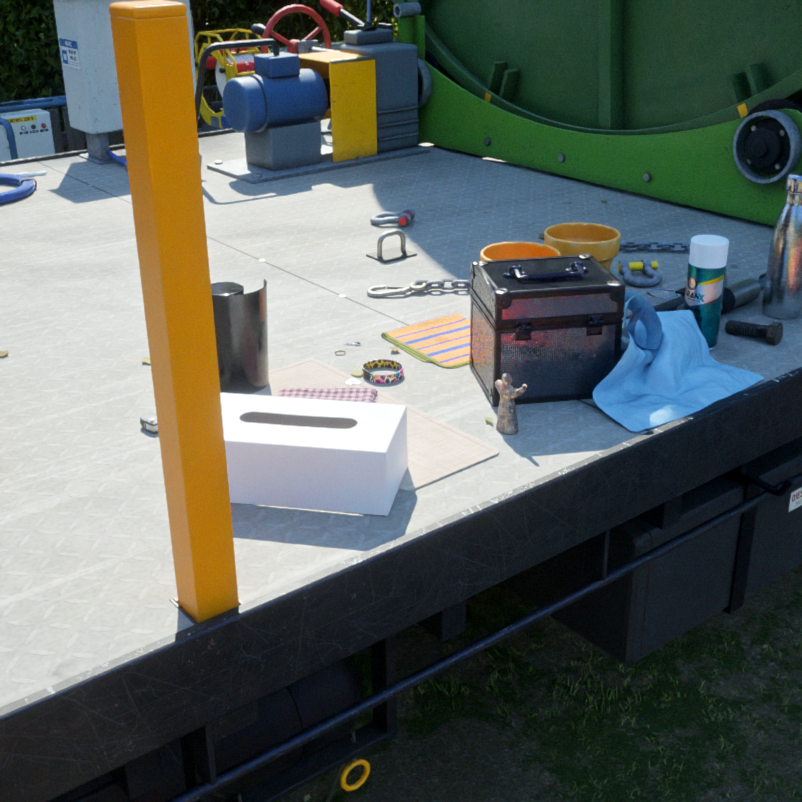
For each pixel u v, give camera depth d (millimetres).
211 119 5950
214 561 1141
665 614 2012
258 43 2984
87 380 1754
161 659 1101
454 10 3287
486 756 2336
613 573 1593
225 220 2634
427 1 3348
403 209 2709
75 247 2440
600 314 1607
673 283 2162
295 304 2075
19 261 2348
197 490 1098
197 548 1122
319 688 1949
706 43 2620
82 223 2624
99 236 2519
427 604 1332
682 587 2019
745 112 2508
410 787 2257
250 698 1197
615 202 2747
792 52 2449
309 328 1957
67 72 3186
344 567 1229
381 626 1292
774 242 1931
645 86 2798
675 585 2001
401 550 1271
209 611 1159
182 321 1023
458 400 1667
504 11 3123
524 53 3104
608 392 1648
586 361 1639
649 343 1713
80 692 1052
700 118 2611
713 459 1635
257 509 1373
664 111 2771
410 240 2459
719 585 2104
